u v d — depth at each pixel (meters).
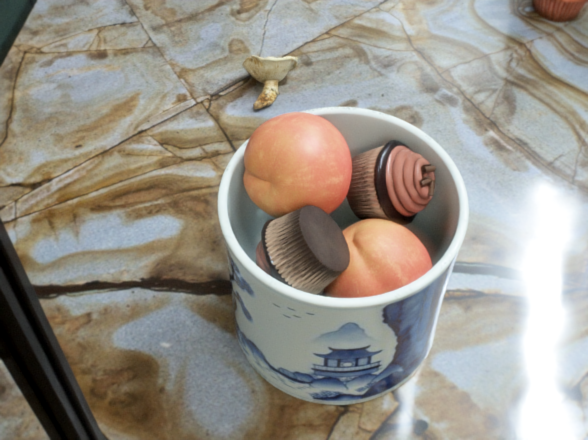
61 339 0.757
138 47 0.977
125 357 0.746
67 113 0.917
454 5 1.020
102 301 0.780
